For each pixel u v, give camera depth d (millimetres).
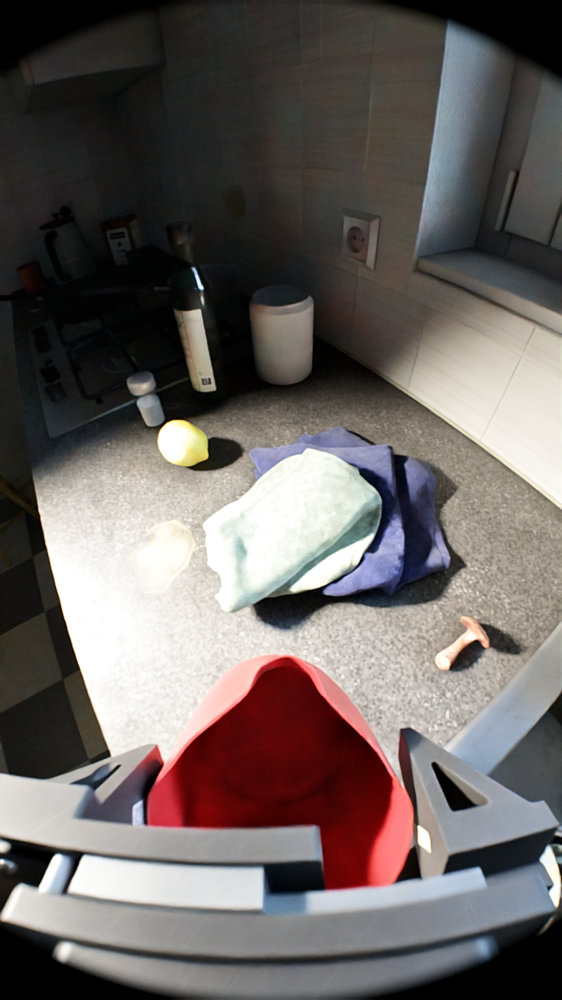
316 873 57
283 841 59
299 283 671
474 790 84
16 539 1532
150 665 332
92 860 57
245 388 603
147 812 92
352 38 299
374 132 366
